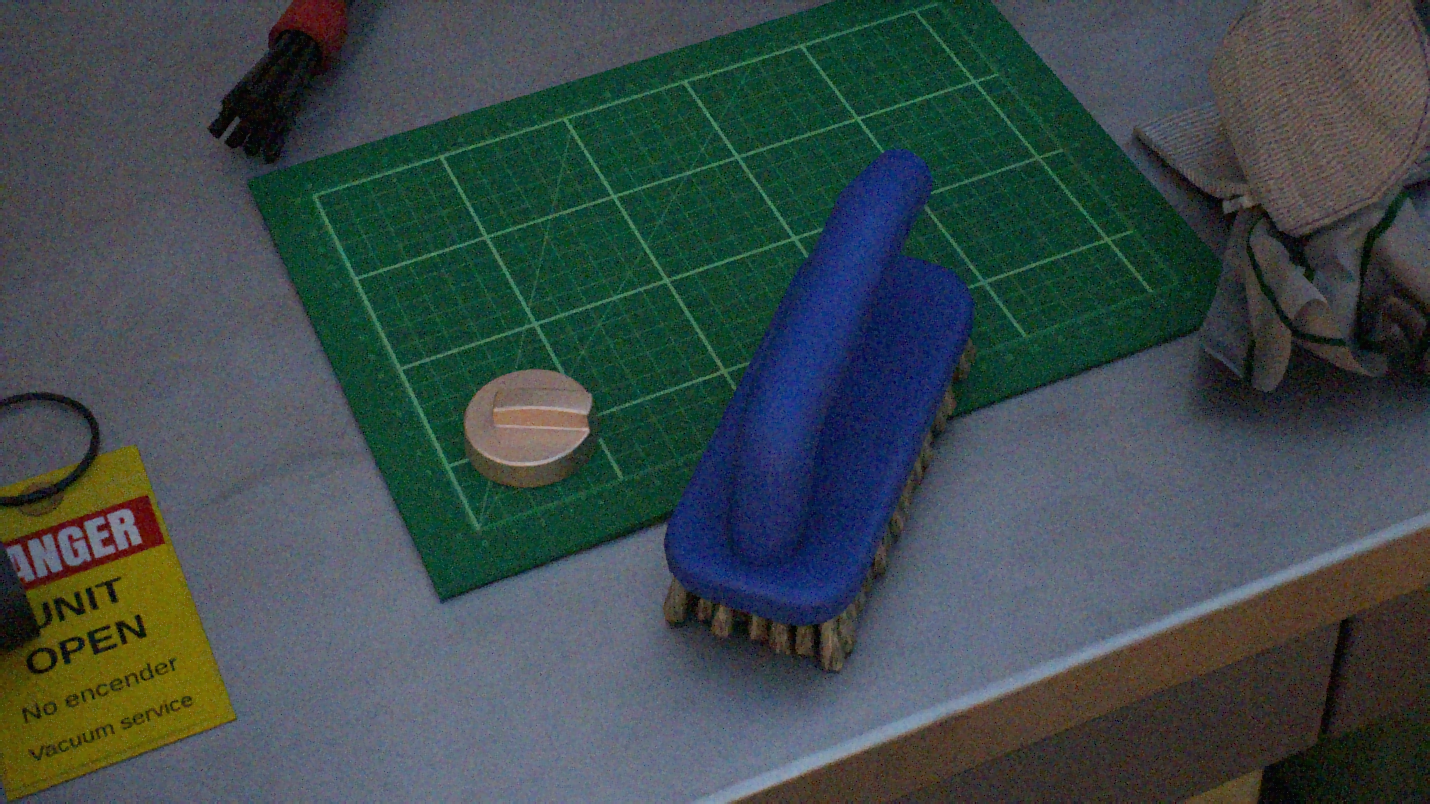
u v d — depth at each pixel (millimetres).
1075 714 780
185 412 856
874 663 765
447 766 743
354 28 1012
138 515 820
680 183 928
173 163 954
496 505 814
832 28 994
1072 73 973
